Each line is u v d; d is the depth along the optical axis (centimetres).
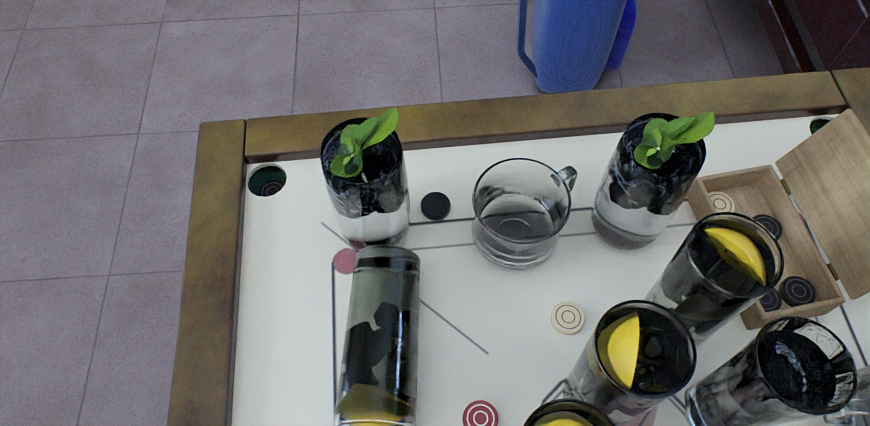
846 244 55.8
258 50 139.8
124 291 112.4
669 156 48.9
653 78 134.5
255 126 67.7
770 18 111.3
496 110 68.3
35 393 103.8
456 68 136.5
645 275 60.5
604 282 60.2
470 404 54.1
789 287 58.4
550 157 67.2
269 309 59.3
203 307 57.8
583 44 116.1
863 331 57.6
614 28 113.6
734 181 63.3
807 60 104.6
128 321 109.6
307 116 68.3
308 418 54.4
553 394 55.2
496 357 56.8
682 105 68.4
